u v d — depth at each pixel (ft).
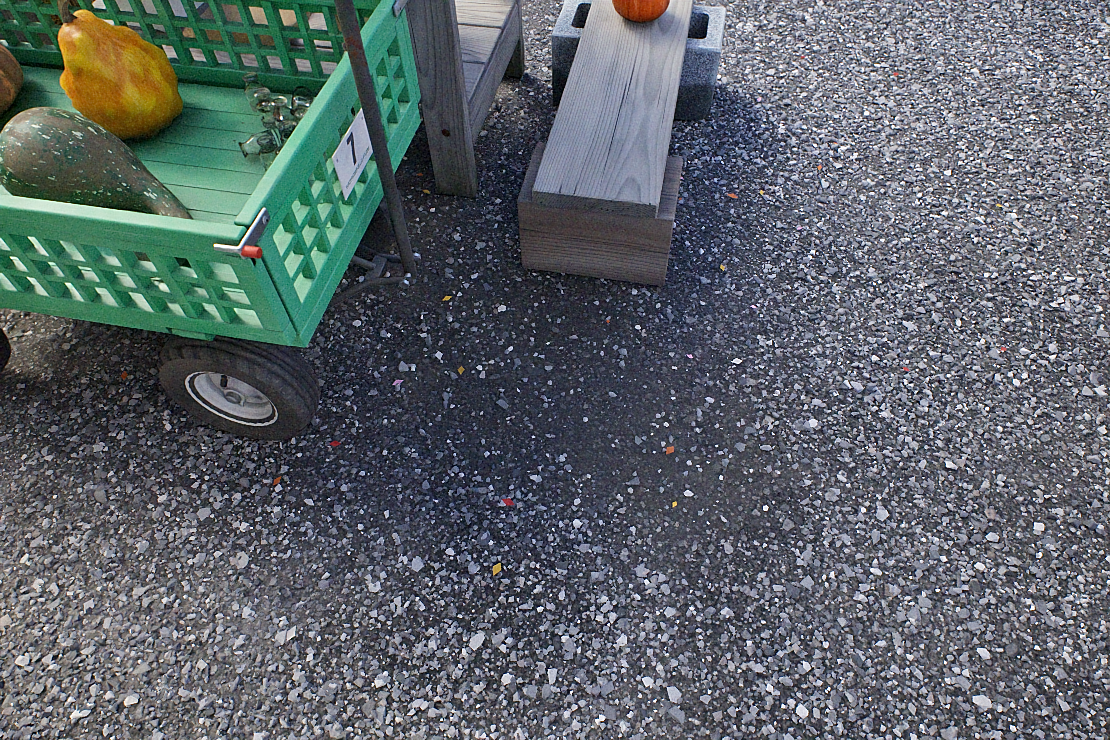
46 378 4.594
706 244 5.223
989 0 7.159
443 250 5.221
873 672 3.487
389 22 3.721
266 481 4.132
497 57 5.569
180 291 3.067
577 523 3.951
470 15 5.706
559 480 4.123
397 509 4.030
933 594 3.713
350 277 5.076
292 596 3.750
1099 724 3.349
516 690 3.453
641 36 5.424
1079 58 6.541
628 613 3.676
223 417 4.132
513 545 3.898
